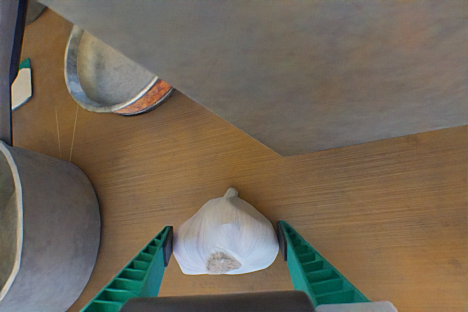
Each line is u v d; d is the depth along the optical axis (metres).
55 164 0.336
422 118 0.187
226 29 0.109
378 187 0.236
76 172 0.349
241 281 0.267
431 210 0.219
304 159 0.263
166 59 0.123
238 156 0.289
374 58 0.128
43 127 0.418
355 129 0.198
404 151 0.233
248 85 0.144
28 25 0.478
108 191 0.349
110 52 0.355
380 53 0.125
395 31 0.114
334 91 0.152
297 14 0.104
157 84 0.285
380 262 0.226
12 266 0.388
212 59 0.124
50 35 0.449
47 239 0.285
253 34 0.112
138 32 0.108
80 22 0.103
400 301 0.217
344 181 0.246
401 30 0.113
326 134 0.204
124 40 0.112
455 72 0.141
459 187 0.215
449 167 0.219
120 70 0.351
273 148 0.225
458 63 0.134
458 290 0.205
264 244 0.224
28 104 0.441
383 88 0.152
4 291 0.259
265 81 0.141
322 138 0.210
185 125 0.321
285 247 0.222
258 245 0.223
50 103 0.421
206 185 0.298
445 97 0.163
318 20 0.107
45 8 0.466
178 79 0.137
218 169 0.295
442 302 0.207
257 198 0.274
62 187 0.316
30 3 0.446
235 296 0.104
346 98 0.159
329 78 0.141
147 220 0.319
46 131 0.414
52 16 0.455
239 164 0.287
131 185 0.336
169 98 0.336
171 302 0.101
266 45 0.118
